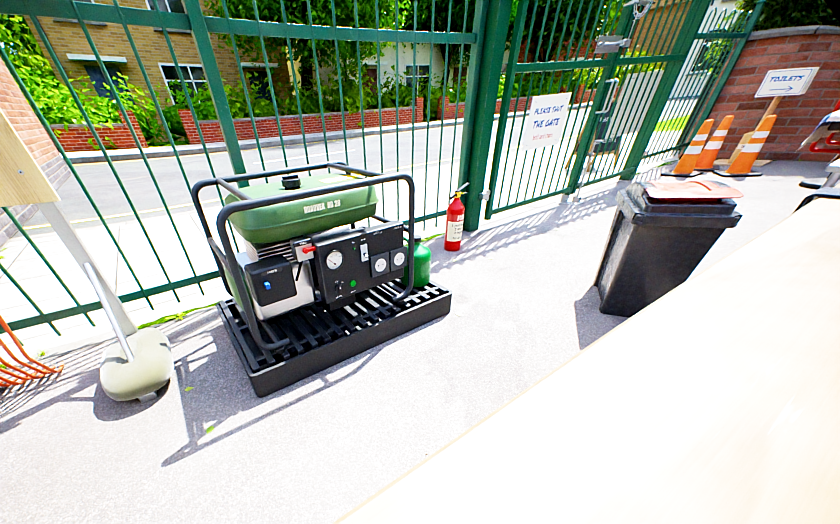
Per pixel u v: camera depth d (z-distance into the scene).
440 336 1.358
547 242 2.153
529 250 2.058
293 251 1.063
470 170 2.191
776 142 3.569
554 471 0.084
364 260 1.166
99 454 0.969
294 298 1.207
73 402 1.155
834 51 3.116
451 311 1.513
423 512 0.077
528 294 1.605
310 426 1.009
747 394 0.102
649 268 1.251
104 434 1.029
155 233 2.787
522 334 1.339
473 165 2.157
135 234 2.788
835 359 0.112
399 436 0.962
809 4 3.415
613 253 1.448
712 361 0.114
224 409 1.086
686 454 0.086
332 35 1.428
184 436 1.003
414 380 1.152
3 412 1.138
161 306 1.702
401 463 0.889
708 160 3.451
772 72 3.232
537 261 1.916
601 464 0.085
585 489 0.080
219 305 1.462
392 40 1.574
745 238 2.001
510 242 2.188
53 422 1.085
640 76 2.657
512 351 1.253
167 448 0.971
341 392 1.122
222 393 1.149
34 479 0.919
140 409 1.107
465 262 1.958
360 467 0.886
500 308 1.512
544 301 1.543
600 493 0.079
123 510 0.828
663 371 0.111
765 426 0.092
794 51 3.307
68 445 1.004
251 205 0.852
